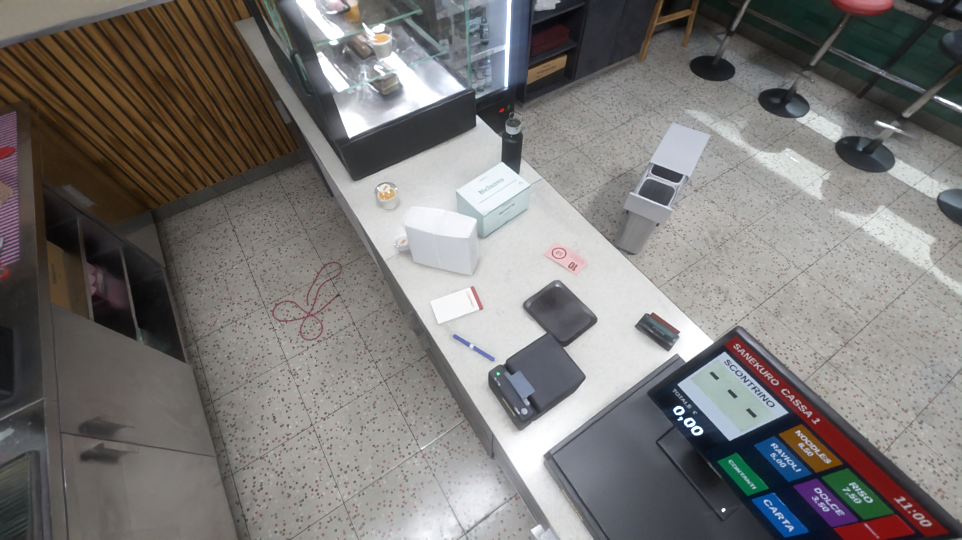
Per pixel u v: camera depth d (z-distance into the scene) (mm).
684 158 2068
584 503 777
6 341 1132
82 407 1168
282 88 1704
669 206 1919
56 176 1678
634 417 858
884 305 2121
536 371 889
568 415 959
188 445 1532
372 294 2239
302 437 1844
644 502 774
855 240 2348
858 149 2715
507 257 1208
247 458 1802
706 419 716
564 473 805
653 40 3552
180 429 1539
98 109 1979
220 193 2664
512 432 942
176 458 1429
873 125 2878
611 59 3162
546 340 927
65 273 1574
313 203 2618
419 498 1700
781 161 2709
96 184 1959
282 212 2583
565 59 2967
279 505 1700
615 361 1027
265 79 2206
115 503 1099
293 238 2467
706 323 2093
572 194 2600
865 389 1892
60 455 1021
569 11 2781
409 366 2011
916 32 2626
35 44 1700
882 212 2453
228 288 2286
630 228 2158
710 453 726
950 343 2000
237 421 1890
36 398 1066
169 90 2085
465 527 1640
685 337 1057
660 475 798
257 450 1819
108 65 1880
